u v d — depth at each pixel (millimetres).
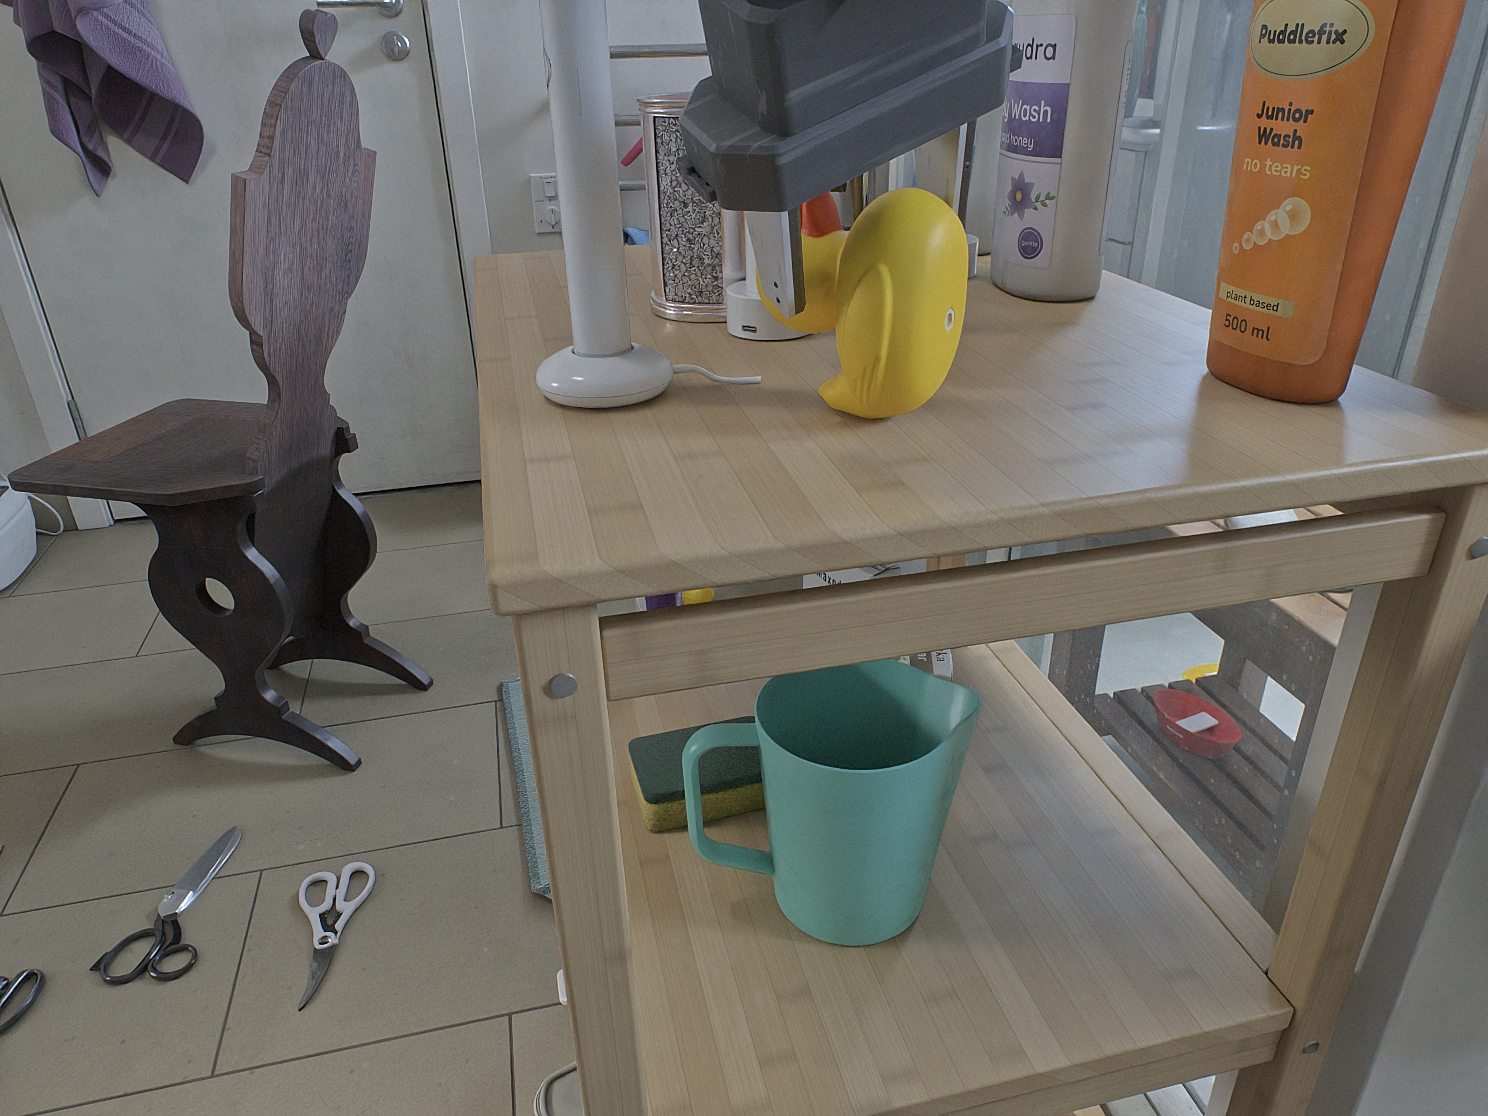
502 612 326
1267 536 404
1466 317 465
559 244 2239
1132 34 551
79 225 2017
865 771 519
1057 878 635
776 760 544
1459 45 1525
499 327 585
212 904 1276
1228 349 460
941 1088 512
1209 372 484
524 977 1168
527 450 414
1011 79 590
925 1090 511
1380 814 486
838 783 524
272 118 1114
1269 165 418
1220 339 464
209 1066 1076
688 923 609
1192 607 409
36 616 1924
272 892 1292
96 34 1777
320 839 1375
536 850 1335
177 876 1320
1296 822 615
